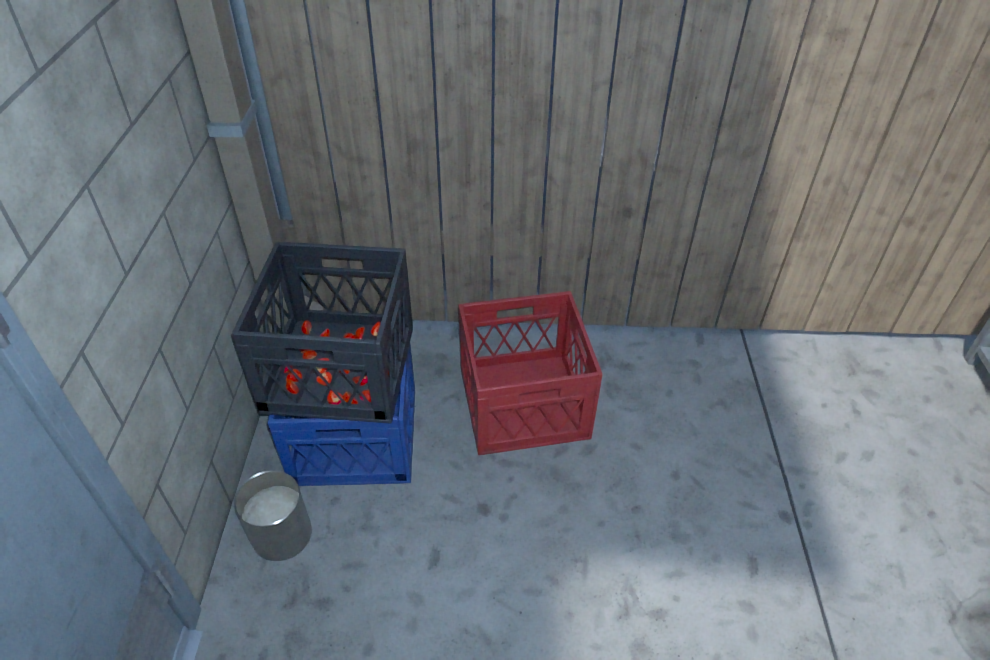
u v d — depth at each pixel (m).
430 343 2.343
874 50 1.684
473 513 1.905
